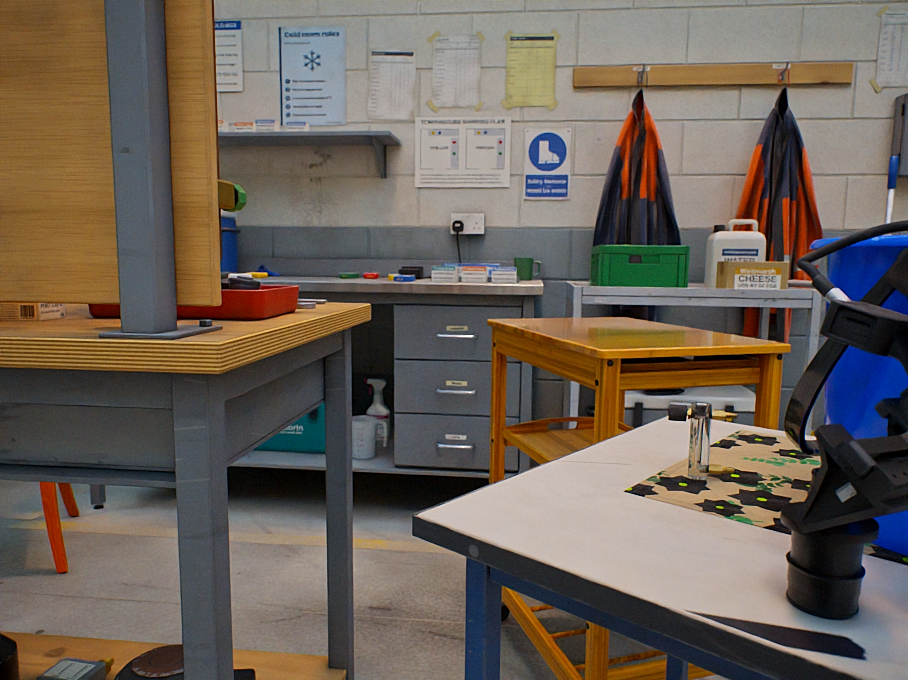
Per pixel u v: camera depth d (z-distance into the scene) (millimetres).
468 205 2937
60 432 776
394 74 2899
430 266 2960
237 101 2989
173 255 682
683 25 2754
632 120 2734
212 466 693
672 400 2339
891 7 2664
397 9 2867
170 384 687
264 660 1275
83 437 774
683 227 2853
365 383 3088
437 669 1606
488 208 2930
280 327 795
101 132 679
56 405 773
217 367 642
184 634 715
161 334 653
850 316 445
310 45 2922
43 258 703
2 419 782
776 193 2690
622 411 1845
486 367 2365
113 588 1978
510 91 2856
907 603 486
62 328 740
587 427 1806
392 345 3051
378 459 2566
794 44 2719
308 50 2926
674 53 2771
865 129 2729
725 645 450
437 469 2449
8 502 2654
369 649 1685
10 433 783
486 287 2294
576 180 2876
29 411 777
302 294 2402
